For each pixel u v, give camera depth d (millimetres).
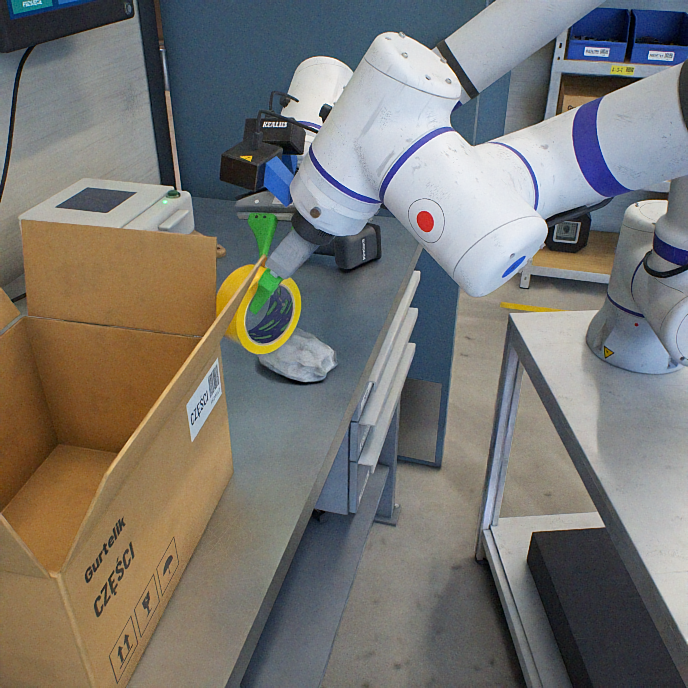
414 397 2108
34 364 872
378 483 1877
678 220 1071
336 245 1374
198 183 1952
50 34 1174
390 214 1832
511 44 1057
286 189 785
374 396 1360
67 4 1203
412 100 655
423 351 2017
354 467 1345
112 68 1595
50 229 805
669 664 1386
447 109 678
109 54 1576
